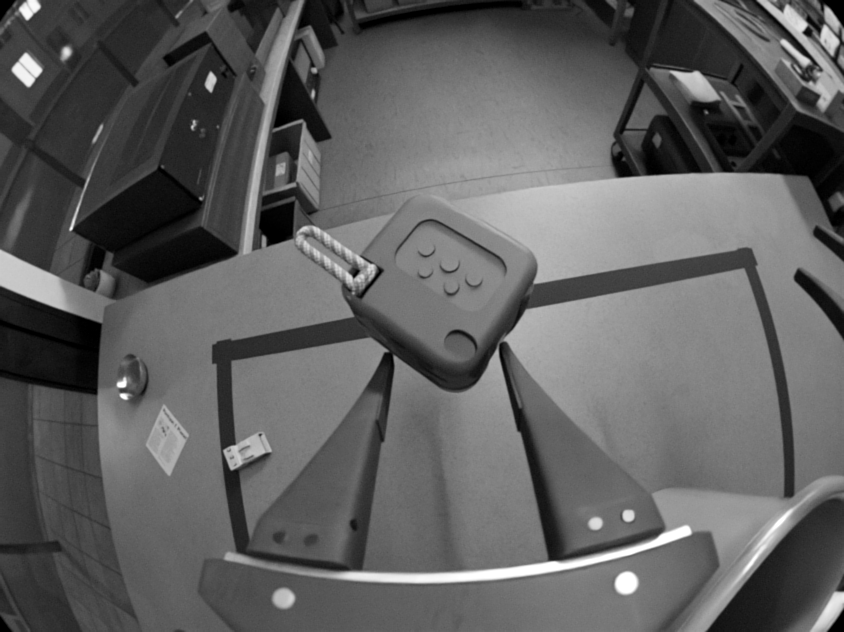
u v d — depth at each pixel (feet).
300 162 4.013
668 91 2.450
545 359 1.376
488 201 1.606
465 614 0.190
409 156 4.603
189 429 1.549
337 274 0.502
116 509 1.494
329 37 5.599
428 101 4.877
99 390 1.745
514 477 1.271
